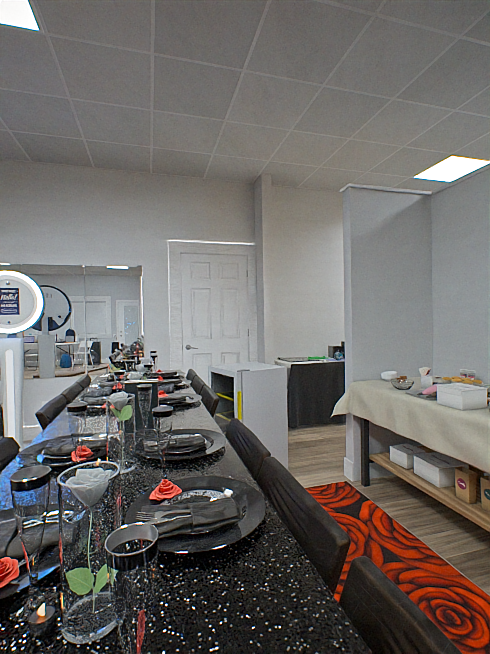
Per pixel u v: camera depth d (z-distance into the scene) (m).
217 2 1.877
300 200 4.512
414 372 2.735
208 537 0.739
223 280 4.245
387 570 1.657
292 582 0.613
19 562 0.655
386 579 0.561
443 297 2.670
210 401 2.015
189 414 1.762
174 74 2.413
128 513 0.811
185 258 4.116
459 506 1.807
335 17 1.983
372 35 2.113
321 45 2.183
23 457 1.177
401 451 2.317
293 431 3.801
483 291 2.350
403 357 2.705
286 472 0.966
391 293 2.670
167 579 0.626
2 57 2.233
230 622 0.535
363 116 2.951
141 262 3.978
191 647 0.495
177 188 4.081
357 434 2.599
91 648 0.495
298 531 0.797
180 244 4.079
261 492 0.939
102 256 3.863
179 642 0.503
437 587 1.547
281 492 0.921
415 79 2.508
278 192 4.427
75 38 2.095
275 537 0.742
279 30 2.065
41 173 3.691
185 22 1.998
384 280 2.651
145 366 2.085
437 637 0.456
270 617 0.542
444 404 1.773
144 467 1.119
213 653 0.485
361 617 0.558
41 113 2.827
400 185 4.483
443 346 2.680
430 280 2.769
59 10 1.907
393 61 2.329
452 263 2.584
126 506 0.882
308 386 3.869
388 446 2.675
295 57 2.278
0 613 0.559
